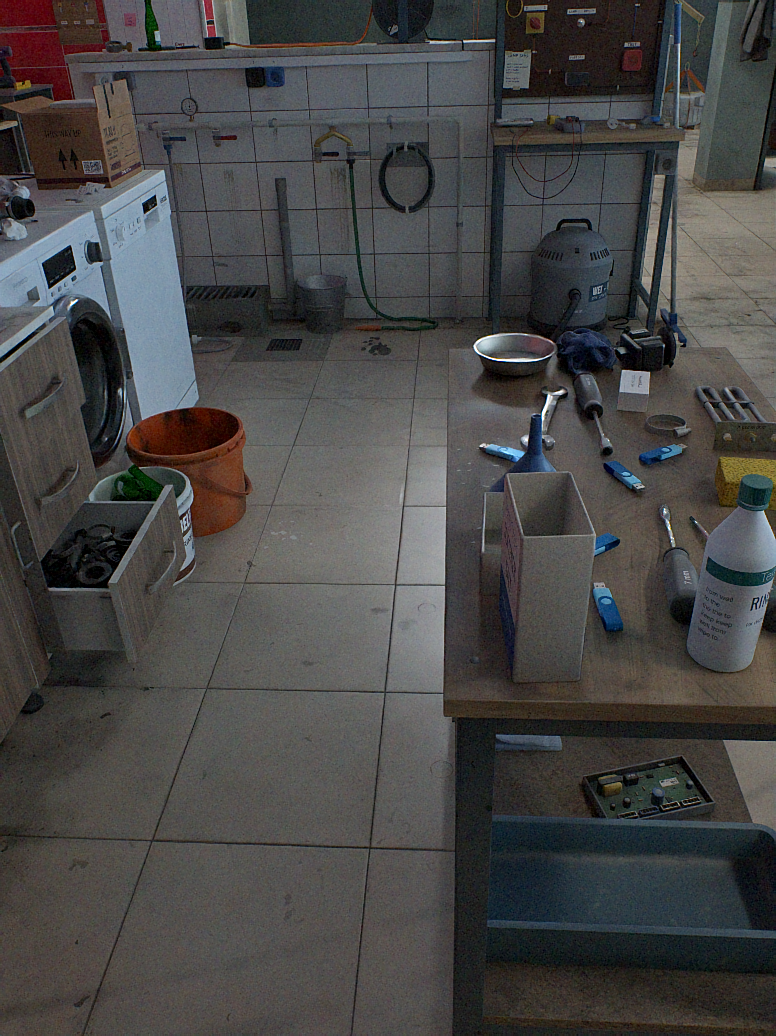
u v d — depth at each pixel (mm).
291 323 4043
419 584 2211
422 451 2859
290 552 2357
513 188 3720
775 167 7114
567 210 3754
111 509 2013
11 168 5330
